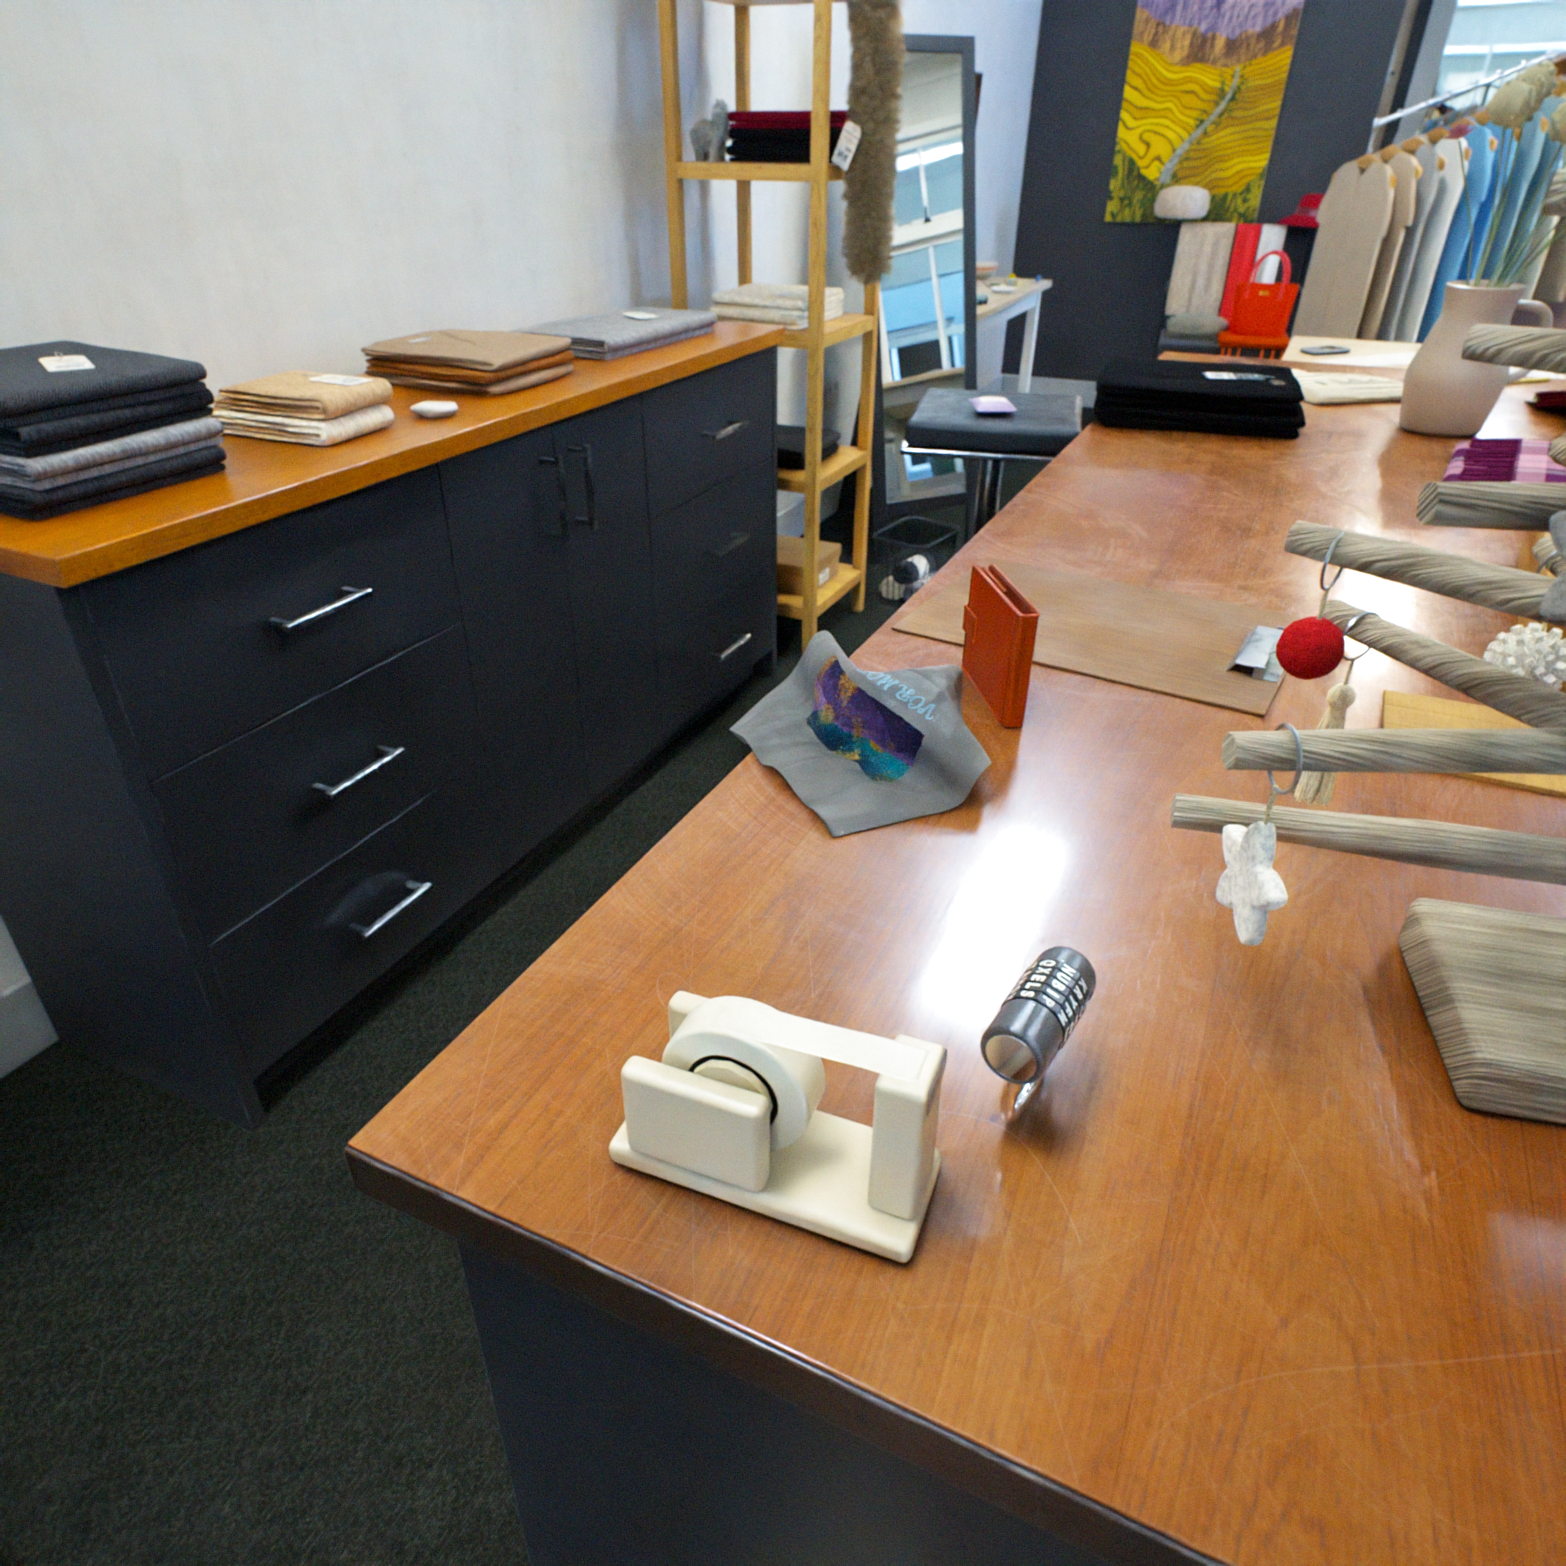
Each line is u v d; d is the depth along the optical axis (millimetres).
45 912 1586
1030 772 785
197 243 1716
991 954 611
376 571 1592
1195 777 780
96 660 1244
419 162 2069
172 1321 1382
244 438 1604
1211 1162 490
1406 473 1463
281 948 1597
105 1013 1664
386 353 1893
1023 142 5420
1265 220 5184
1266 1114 514
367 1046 1788
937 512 4291
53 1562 1157
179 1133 1635
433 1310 1392
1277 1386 404
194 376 1370
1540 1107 504
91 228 1572
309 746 1555
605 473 2055
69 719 1300
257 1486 1217
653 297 2858
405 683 1700
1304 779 677
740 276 3061
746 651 2804
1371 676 924
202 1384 1313
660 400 2167
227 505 1327
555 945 617
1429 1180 483
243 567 1389
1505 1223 464
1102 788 766
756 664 3001
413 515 1633
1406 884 670
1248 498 1367
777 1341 417
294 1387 1309
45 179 1506
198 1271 1441
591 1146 495
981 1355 412
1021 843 707
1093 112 5282
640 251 2761
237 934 1518
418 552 1660
